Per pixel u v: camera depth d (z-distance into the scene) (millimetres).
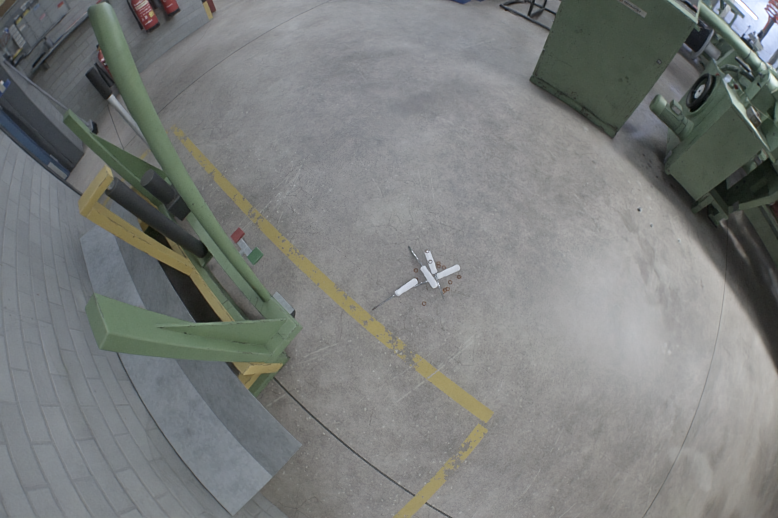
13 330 264
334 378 951
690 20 523
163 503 401
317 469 829
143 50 1619
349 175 1234
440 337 1006
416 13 1820
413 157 1271
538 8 2052
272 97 1436
